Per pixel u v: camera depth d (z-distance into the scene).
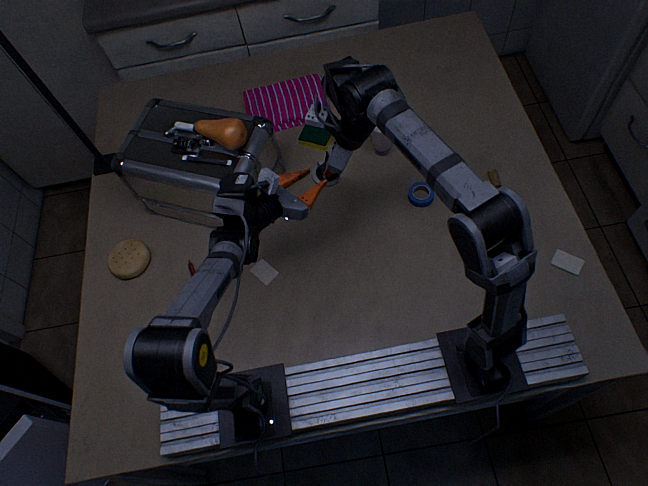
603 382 1.026
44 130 1.852
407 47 1.408
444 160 0.633
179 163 1.033
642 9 1.468
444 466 1.533
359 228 1.139
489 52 1.363
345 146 0.853
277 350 1.020
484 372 0.843
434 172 0.631
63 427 1.294
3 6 1.416
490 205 0.598
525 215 0.598
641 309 1.700
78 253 2.068
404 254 1.094
